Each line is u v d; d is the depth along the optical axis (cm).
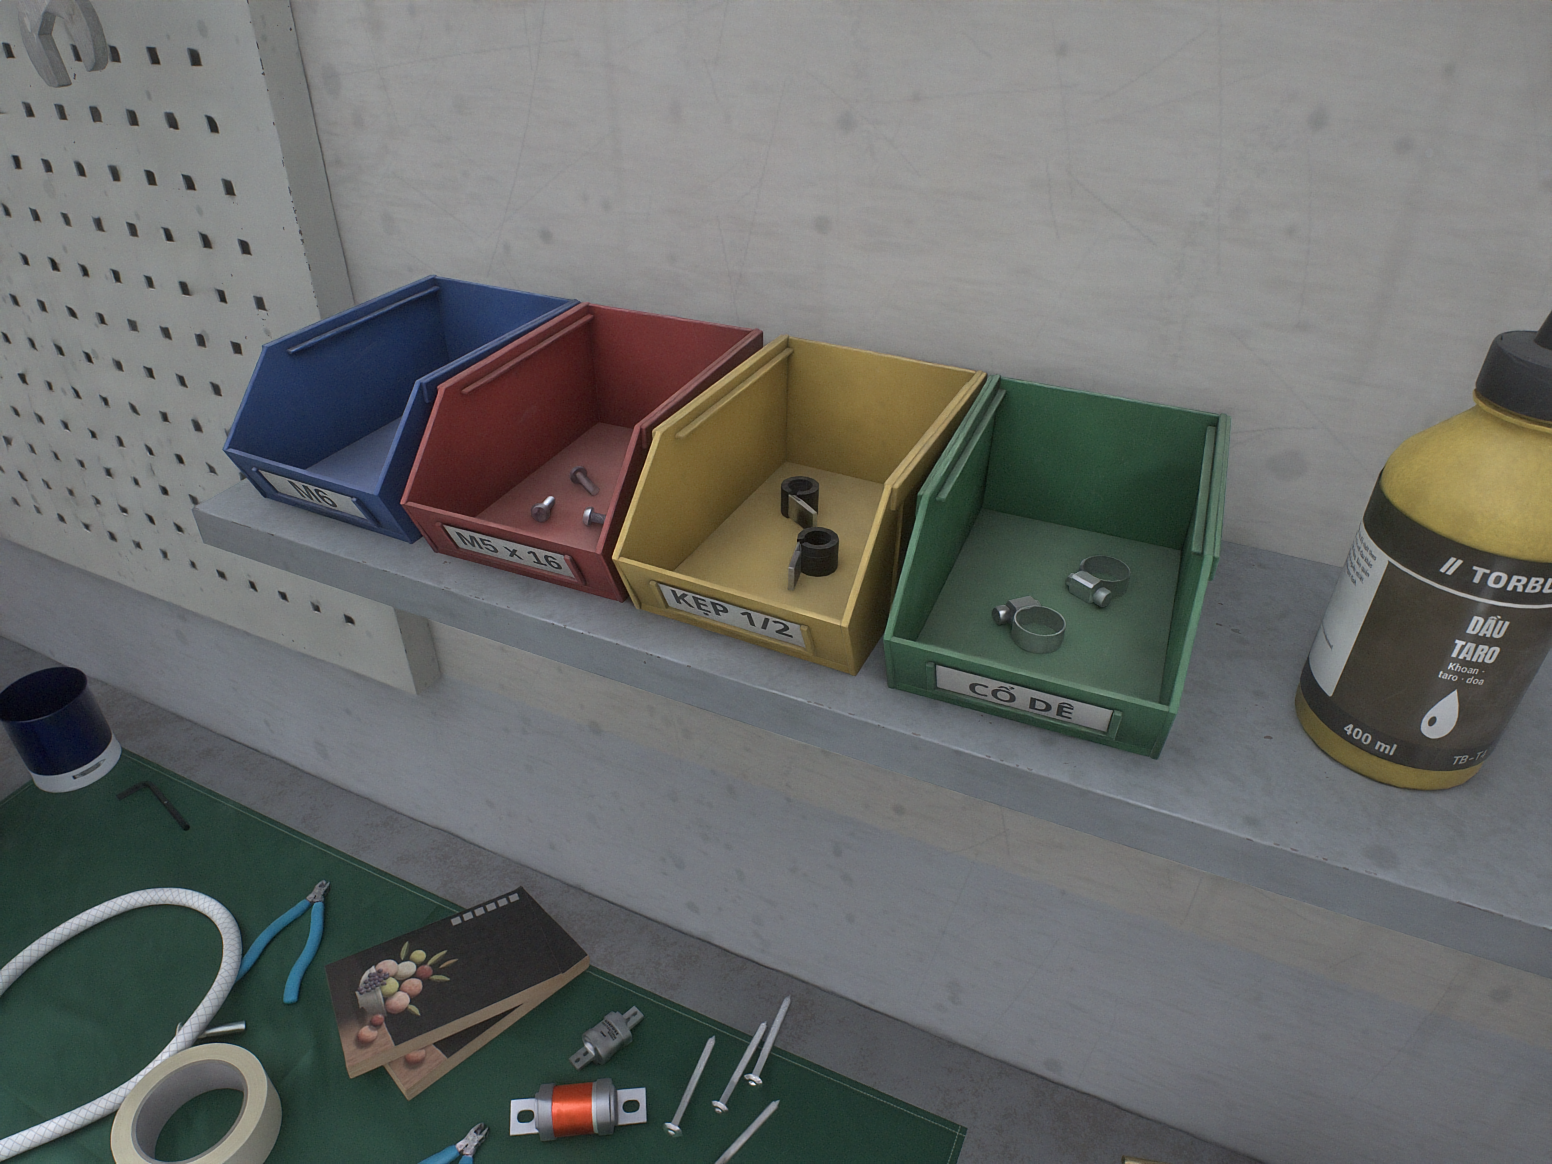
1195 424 44.1
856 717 38.4
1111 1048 73.5
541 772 86.2
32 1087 75.7
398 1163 72.1
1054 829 64.4
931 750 37.5
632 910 91.9
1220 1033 67.8
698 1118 75.5
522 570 45.7
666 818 81.9
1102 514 48.2
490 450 49.3
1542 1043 56.8
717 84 48.2
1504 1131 61.6
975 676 36.3
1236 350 44.5
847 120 46.5
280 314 65.3
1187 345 45.3
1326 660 35.9
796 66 46.1
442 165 57.5
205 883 92.7
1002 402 47.2
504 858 96.2
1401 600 32.2
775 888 80.6
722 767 75.4
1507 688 32.1
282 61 56.3
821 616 37.8
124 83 60.4
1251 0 37.4
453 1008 79.2
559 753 83.5
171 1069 73.6
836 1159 73.0
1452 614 31.1
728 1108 76.2
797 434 53.3
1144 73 40.3
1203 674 40.5
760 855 79.1
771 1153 73.3
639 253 55.0
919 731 37.7
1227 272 43.0
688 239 53.3
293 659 94.5
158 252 67.3
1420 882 31.8
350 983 81.0
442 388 45.1
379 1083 77.2
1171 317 45.0
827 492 51.8
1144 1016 70.2
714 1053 79.9
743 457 49.5
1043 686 35.3
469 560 46.8
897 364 48.6
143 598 101.5
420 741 92.2
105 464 84.9
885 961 79.6
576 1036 80.9
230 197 61.6
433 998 79.9
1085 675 39.8
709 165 50.6
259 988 83.8
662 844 84.1
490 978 81.5
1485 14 34.5
